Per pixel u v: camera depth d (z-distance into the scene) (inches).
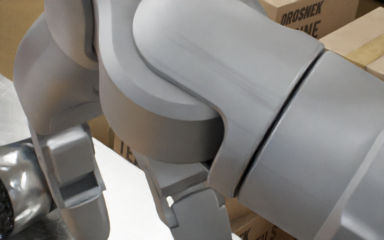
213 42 10.75
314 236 10.94
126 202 25.47
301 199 10.66
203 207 14.30
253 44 10.80
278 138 10.55
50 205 23.19
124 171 26.72
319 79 10.73
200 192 14.25
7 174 22.16
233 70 10.65
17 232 22.89
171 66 10.74
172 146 11.58
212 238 14.50
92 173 18.23
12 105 29.01
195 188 18.93
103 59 11.08
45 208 23.06
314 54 10.99
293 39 11.05
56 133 17.12
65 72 14.20
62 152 16.87
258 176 10.77
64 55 13.99
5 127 27.89
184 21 10.84
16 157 22.65
